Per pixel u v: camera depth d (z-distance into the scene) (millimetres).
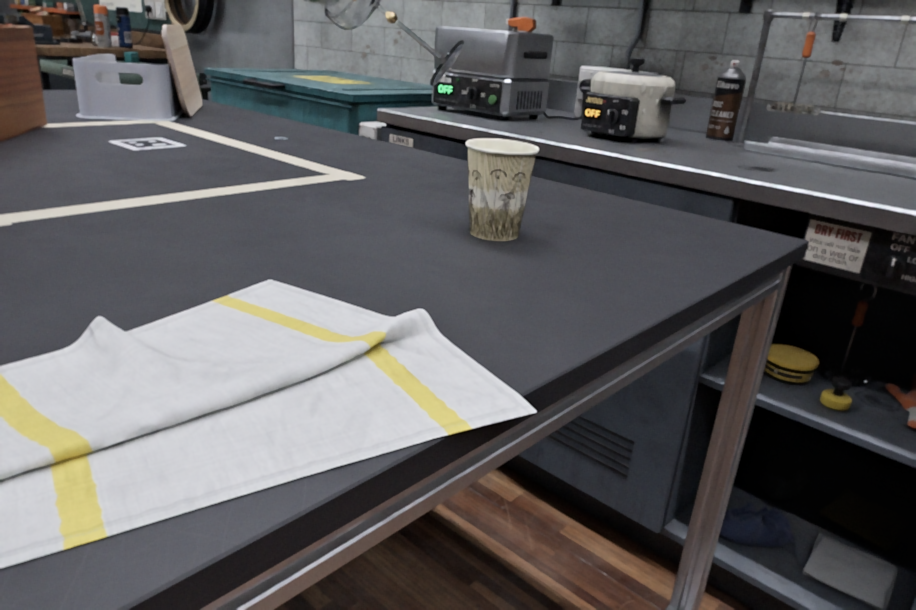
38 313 528
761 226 1361
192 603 302
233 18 3240
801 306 1747
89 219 768
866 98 1555
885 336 1627
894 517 1584
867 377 1407
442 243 781
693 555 1110
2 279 587
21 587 281
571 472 1628
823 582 1370
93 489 340
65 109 1539
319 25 2815
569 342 550
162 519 324
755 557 1437
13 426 381
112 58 1647
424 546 1551
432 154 1334
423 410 433
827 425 1212
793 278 1667
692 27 1784
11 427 380
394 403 438
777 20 1643
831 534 1525
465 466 465
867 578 1390
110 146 1174
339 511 358
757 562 1423
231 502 340
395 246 757
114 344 463
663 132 1540
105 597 280
